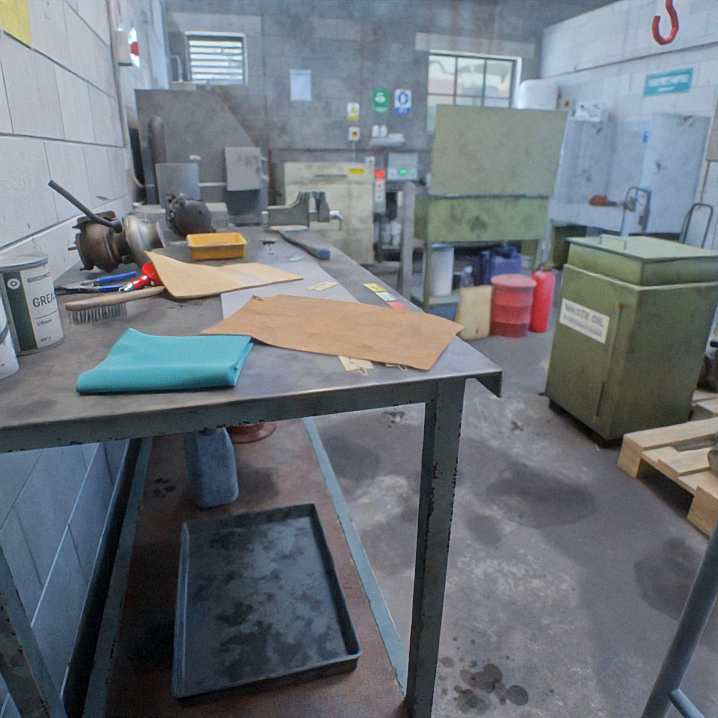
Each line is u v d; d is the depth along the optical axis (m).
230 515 1.364
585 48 5.275
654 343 1.948
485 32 5.740
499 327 3.389
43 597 0.902
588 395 2.157
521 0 5.710
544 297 3.442
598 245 2.028
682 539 1.602
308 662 1.007
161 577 1.217
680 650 0.537
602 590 1.413
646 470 1.923
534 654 1.227
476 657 1.222
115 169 1.998
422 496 0.746
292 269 1.165
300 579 1.214
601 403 2.083
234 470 1.454
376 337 0.738
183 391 0.568
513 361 3.048
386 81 5.656
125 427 0.562
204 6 4.926
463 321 3.335
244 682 0.917
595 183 5.125
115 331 0.763
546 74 5.955
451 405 0.667
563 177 5.004
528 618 1.329
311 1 5.163
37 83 1.123
